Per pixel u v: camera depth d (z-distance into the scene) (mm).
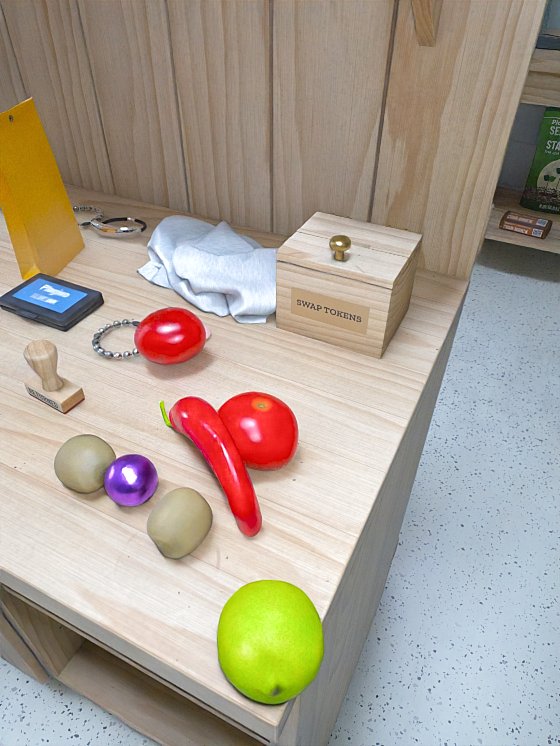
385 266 546
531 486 1542
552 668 1177
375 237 593
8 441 501
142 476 428
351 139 679
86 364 584
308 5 610
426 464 1600
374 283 537
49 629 935
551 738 1079
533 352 1998
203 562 411
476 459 1615
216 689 345
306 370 578
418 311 662
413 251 574
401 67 605
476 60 569
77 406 536
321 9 606
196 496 406
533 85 1895
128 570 406
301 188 752
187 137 785
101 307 665
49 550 418
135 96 783
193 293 671
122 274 723
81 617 386
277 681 304
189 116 763
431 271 733
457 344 2031
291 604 324
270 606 319
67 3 743
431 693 1139
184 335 538
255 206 804
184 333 538
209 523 410
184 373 573
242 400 460
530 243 2218
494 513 1474
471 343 2036
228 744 926
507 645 1213
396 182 686
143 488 429
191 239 779
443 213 683
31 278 683
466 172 641
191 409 436
